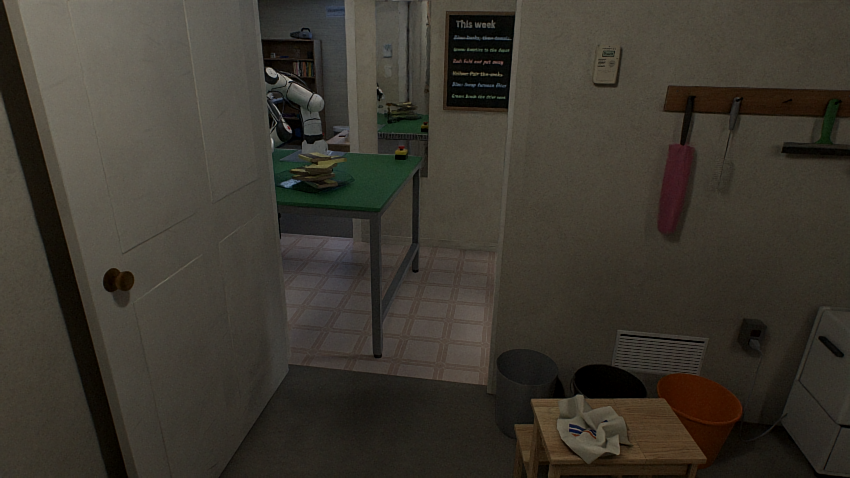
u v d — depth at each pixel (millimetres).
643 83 1768
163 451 1517
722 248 1933
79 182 1141
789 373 2076
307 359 2566
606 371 2112
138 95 1302
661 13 1683
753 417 2174
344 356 2595
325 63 7459
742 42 1678
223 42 1677
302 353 2614
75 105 1116
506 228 2037
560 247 2031
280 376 2359
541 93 1831
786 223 1864
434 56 3473
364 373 2469
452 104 3560
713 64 1714
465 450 2015
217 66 1652
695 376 2064
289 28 7357
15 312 1164
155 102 1368
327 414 2196
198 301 1638
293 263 3655
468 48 3411
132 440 1377
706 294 2009
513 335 2209
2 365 1141
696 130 1797
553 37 1759
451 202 3833
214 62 1633
